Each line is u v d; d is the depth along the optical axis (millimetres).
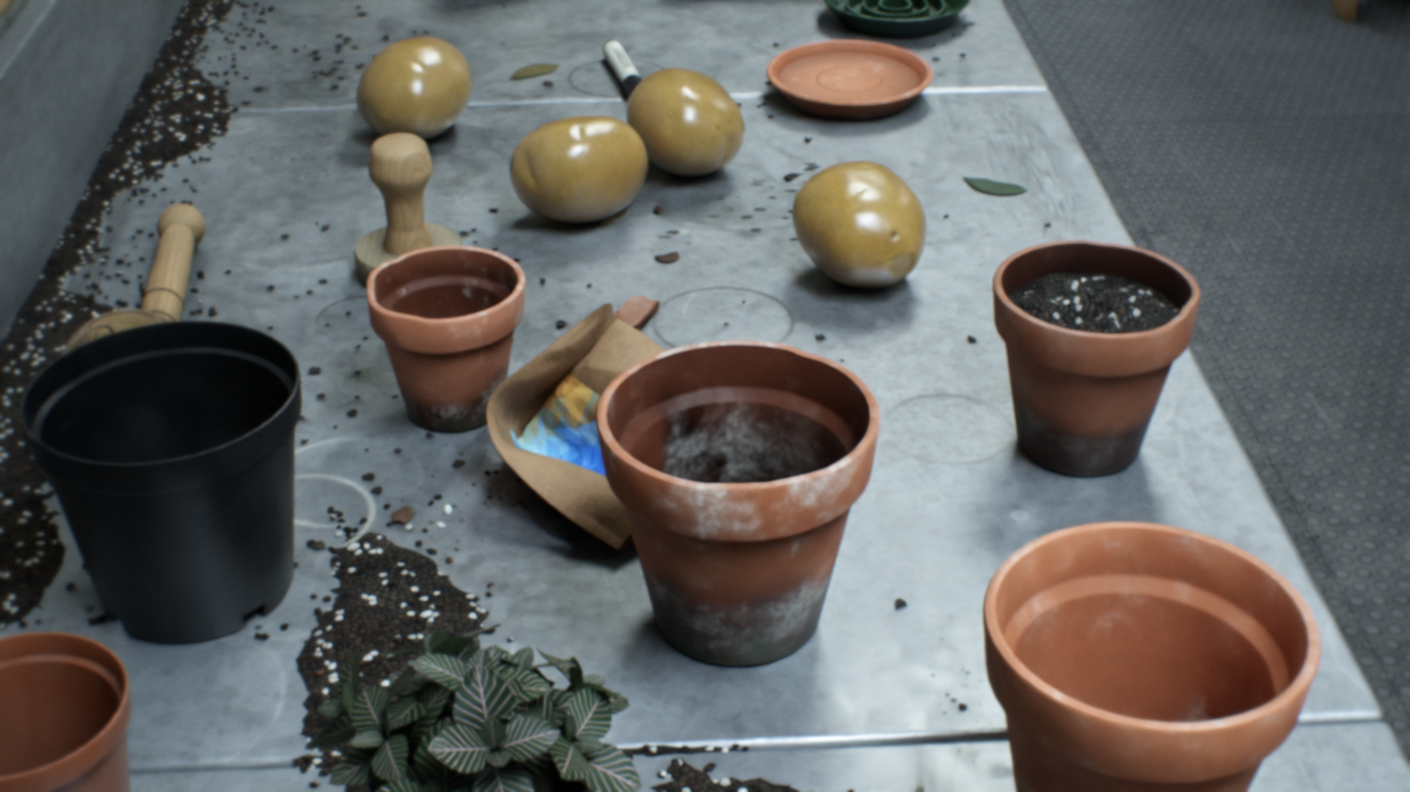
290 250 1247
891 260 1154
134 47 1470
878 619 911
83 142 1322
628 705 742
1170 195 3360
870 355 1125
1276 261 3142
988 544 962
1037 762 721
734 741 838
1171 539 770
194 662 885
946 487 1006
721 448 917
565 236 1261
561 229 1270
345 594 926
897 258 1155
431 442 1047
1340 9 4124
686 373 902
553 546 963
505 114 1438
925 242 1251
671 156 1294
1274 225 3257
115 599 886
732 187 1325
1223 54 3942
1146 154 3511
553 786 717
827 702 859
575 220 1255
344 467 1026
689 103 1286
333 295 1193
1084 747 685
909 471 1019
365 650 889
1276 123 3633
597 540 967
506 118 1431
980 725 845
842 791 810
